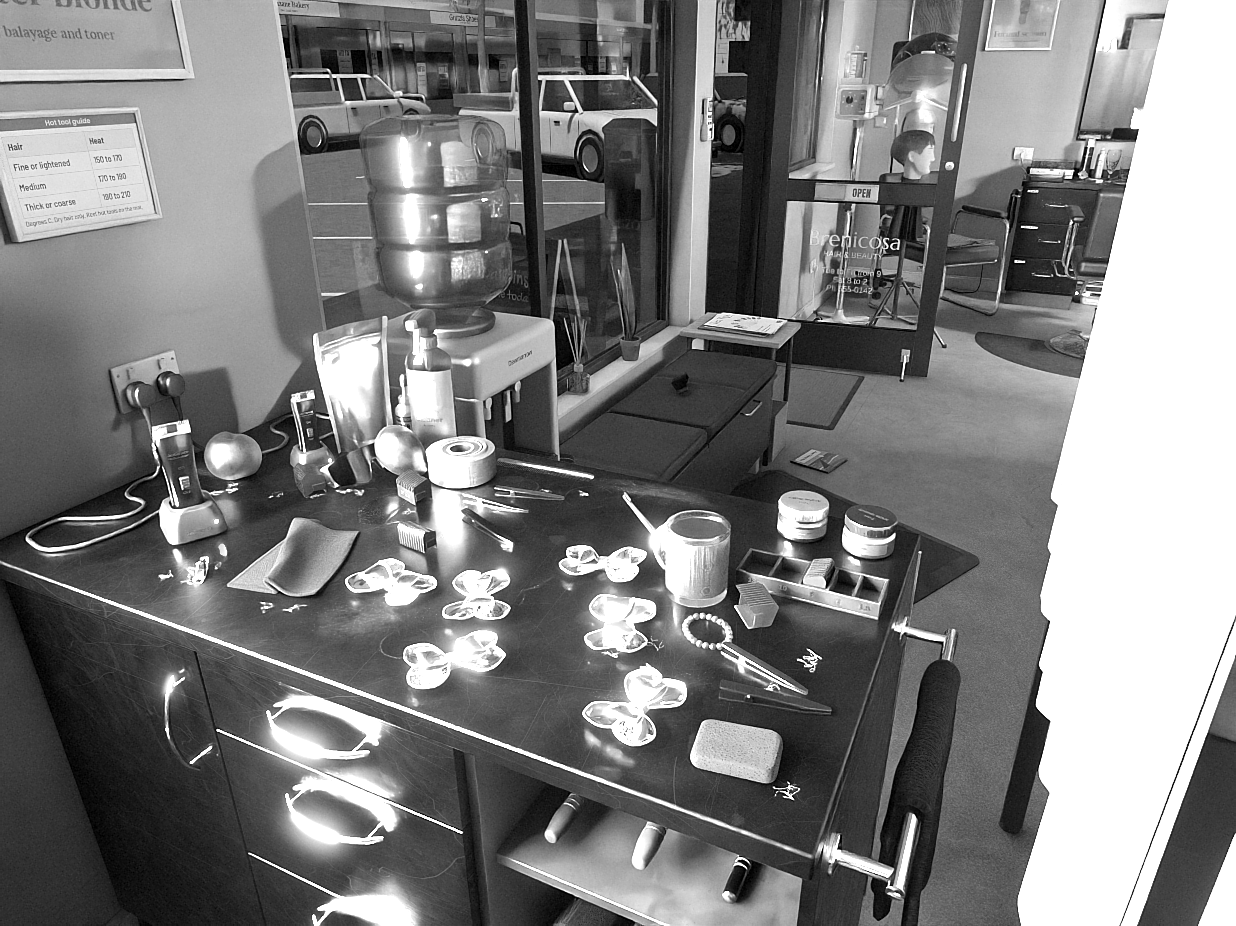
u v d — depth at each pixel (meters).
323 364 1.436
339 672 0.959
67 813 1.416
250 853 1.238
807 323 4.497
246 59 1.468
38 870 1.387
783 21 3.976
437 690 0.931
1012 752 2.014
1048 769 0.849
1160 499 0.527
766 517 1.285
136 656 1.162
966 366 4.598
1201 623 0.372
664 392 2.906
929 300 4.244
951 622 2.485
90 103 1.247
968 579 2.693
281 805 1.144
